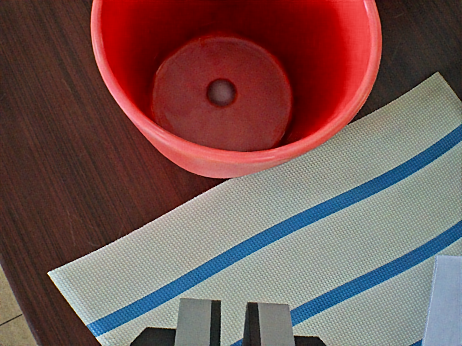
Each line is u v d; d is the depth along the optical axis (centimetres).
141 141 33.7
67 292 31.7
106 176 33.2
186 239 32.8
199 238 32.9
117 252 32.4
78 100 33.9
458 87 35.9
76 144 33.4
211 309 10.7
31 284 31.7
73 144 33.4
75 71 34.2
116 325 31.6
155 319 31.9
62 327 31.5
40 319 31.4
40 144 33.2
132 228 32.8
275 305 11.0
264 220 33.3
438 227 34.0
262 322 10.5
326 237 33.4
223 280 32.5
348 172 34.2
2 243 32.0
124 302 31.9
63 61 34.2
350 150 34.5
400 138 34.9
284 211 33.5
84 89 34.0
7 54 34.1
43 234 32.3
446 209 34.3
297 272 32.9
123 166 33.4
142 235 32.6
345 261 33.2
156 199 33.2
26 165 32.9
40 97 33.7
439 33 36.5
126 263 32.3
